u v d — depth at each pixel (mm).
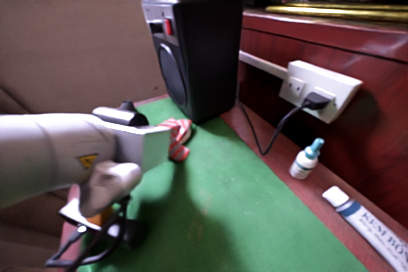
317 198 257
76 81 858
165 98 531
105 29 780
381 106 224
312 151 239
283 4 388
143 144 172
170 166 322
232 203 259
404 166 226
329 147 319
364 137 257
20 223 598
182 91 362
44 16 665
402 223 254
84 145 137
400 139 219
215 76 344
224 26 287
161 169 318
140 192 283
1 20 621
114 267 207
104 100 986
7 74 721
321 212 242
